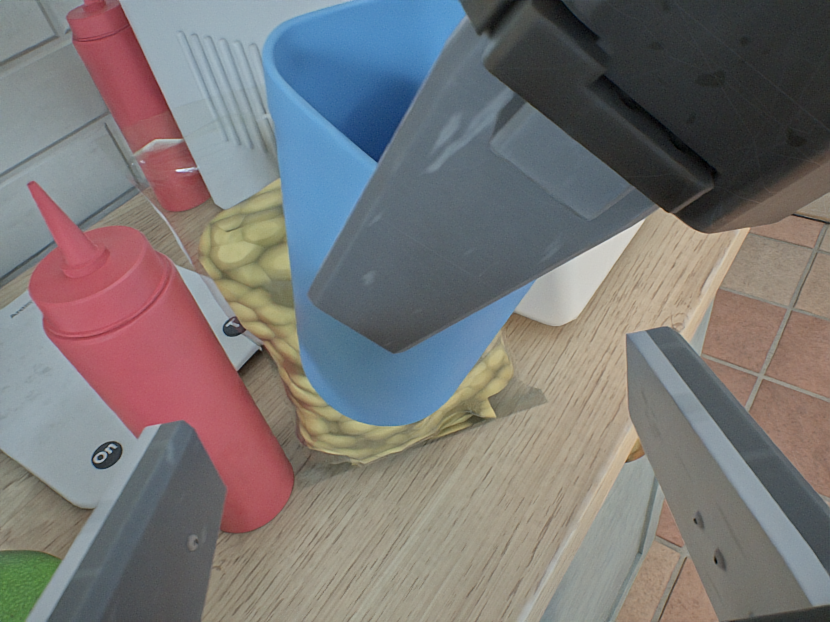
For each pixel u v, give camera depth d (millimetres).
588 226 79
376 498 334
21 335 450
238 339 411
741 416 83
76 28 456
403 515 325
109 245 236
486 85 68
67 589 81
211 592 312
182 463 107
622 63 50
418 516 323
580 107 51
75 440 372
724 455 78
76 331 224
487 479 331
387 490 336
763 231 1705
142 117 500
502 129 65
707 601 1087
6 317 468
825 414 1299
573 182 66
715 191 56
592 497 317
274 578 312
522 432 348
